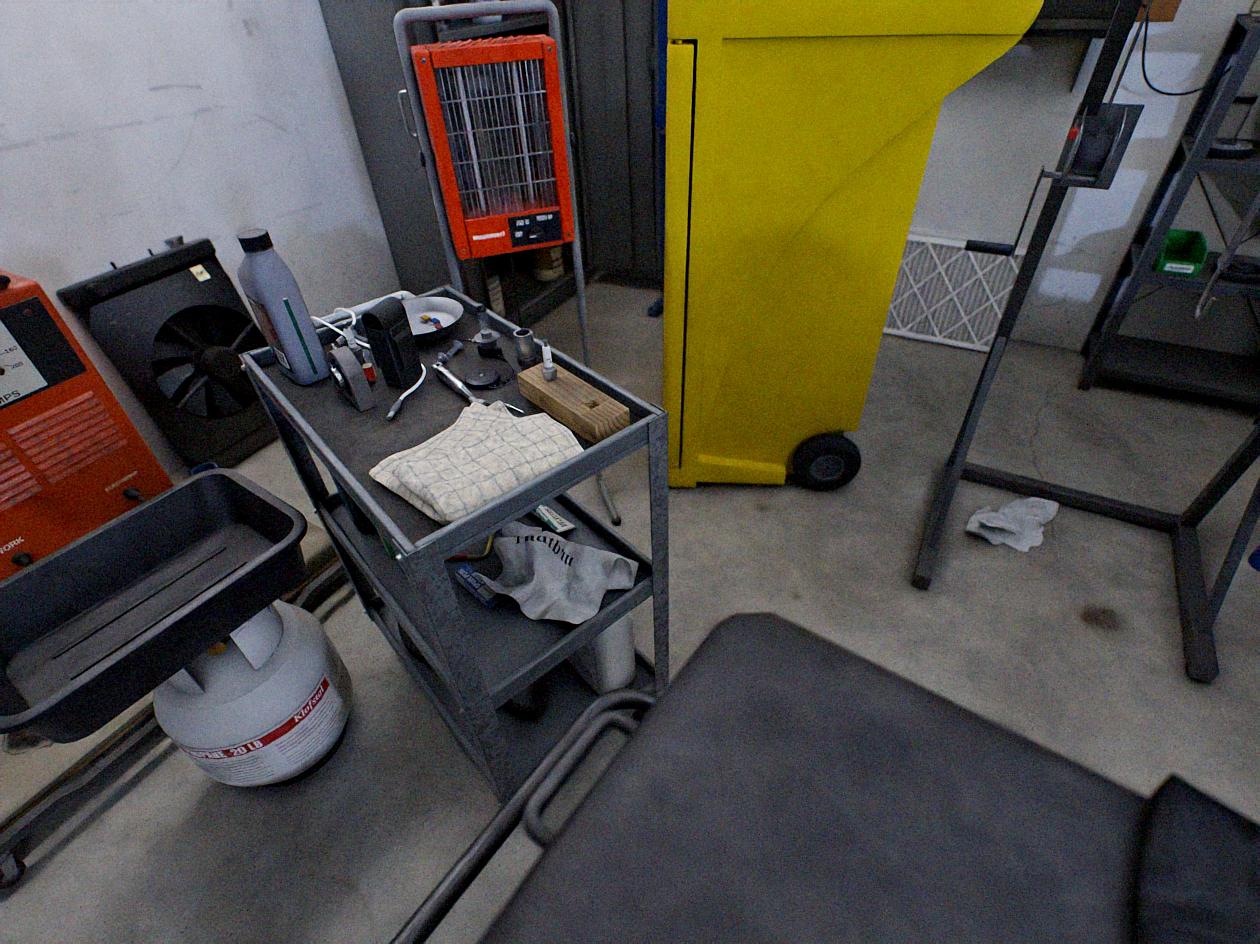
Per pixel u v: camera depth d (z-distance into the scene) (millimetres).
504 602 1094
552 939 326
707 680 439
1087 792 373
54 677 1013
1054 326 2539
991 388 2367
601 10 2472
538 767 694
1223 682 1431
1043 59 2095
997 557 1739
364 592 1474
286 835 1265
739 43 1255
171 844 1261
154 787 1350
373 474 825
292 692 1183
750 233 1492
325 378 1043
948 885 336
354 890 1185
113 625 1088
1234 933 311
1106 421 2184
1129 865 342
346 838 1256
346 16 2125
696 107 1319
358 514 1198
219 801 1321
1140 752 1320
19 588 1033
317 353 1011
